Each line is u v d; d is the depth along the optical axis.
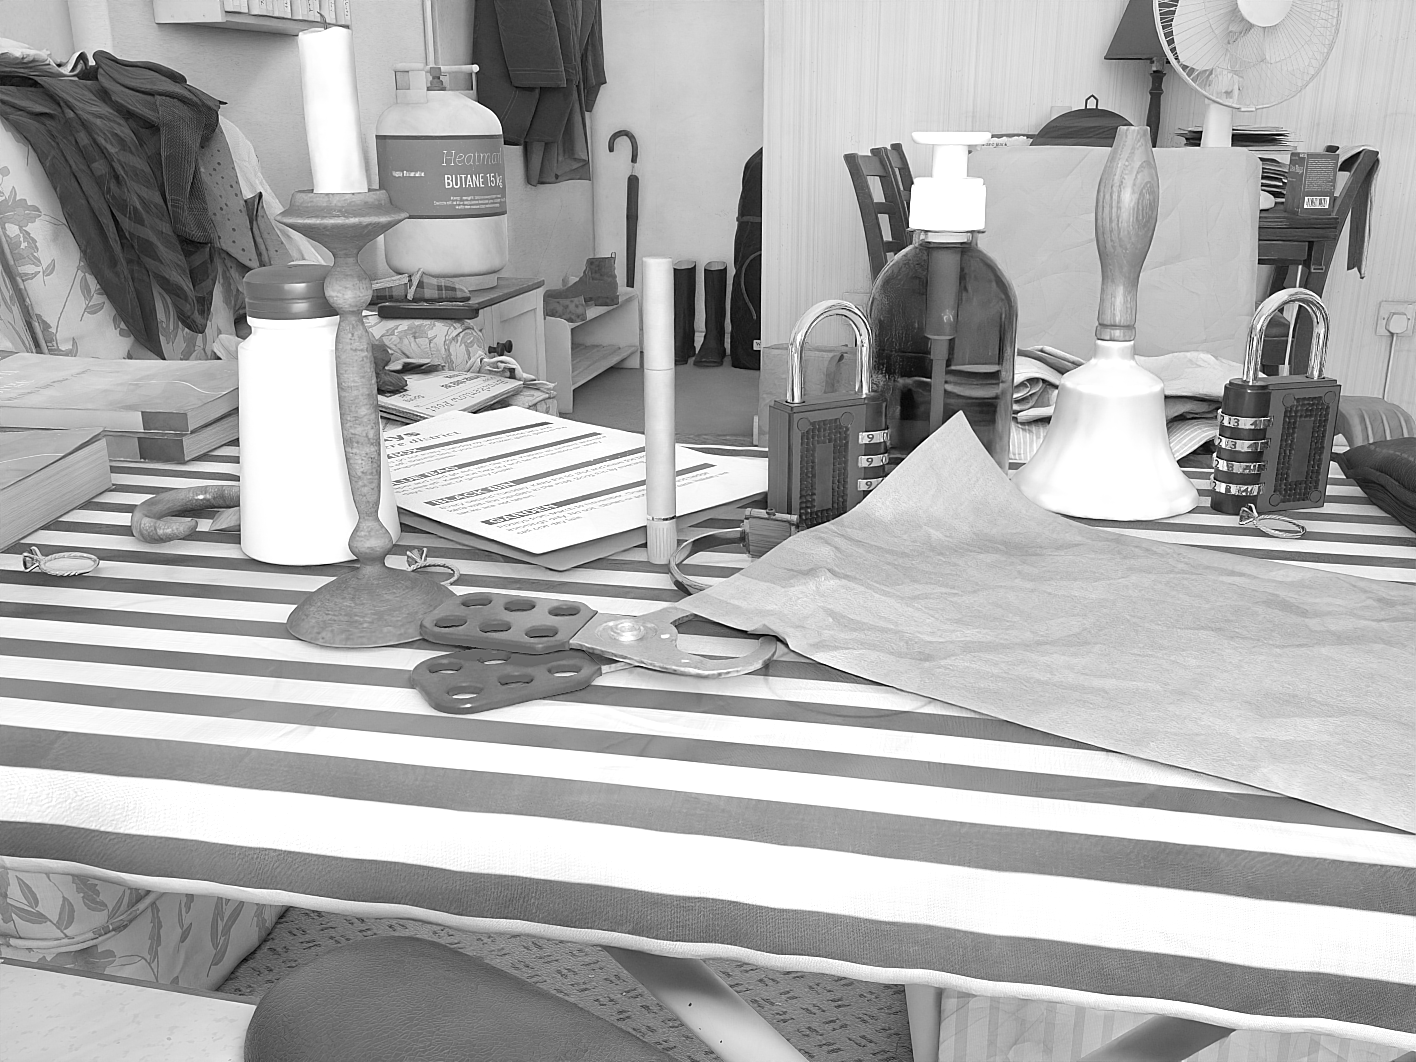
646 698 0.385
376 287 3.071
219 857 0.348
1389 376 3.375
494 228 3.317
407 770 0.344
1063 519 0.535
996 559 0.497
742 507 0.572
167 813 0.348
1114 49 3.130
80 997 0.344
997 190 2.250
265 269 0.483
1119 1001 0.308
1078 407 0.559
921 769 0.343
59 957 1.257
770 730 0.365
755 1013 0.566
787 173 3.590
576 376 4.377
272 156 2.959
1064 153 2.233
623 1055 0.269
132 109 1.988
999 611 0.446
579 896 0.328
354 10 3.270
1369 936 0.291
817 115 3.526
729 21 4.863
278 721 0.371
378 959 0.300
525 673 0.394
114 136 1.931
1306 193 2.476
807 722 0.369
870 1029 1.394
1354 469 0.566
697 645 0.424
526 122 3.989
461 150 3.196
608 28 4.971
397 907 0.343
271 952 1.523
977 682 0.390
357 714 0.375
